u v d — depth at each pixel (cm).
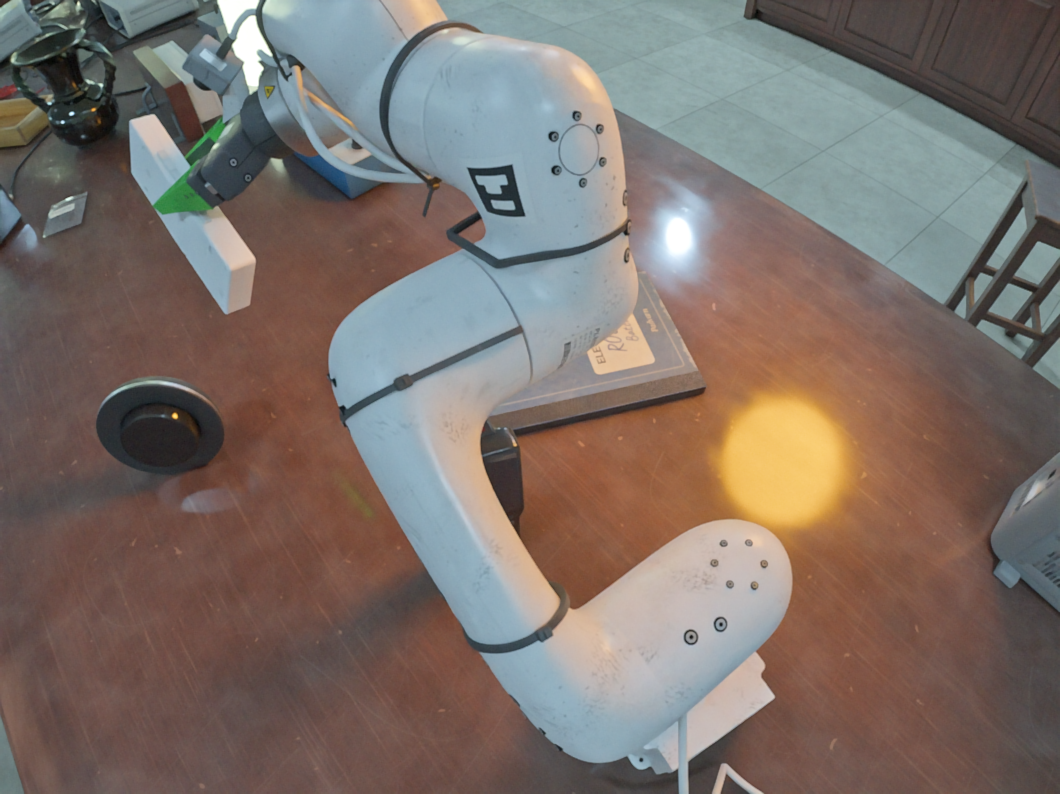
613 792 48.8
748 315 80.0
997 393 71.5
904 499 63.6
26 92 105.9
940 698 51.2
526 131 24.1
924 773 47.5
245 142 42.8
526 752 51.0
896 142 265.2
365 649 56.6
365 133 34.7
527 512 64.5
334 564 61.6
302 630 57.7
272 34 33.4
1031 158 262.3
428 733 52.1
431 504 26.5
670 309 80.9
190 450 64.5
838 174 248.3
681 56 315.5
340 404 28.5
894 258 216.4
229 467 68.7
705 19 348.4
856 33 304.1
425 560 28.7
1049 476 55.6
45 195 105.9
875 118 278.1
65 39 103.8
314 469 68.3
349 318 28.4
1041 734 48.1
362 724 52.5
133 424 59.7
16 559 61.9
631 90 291.8
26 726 51.2
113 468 68.9
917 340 76.9
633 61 311.7
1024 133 261.2
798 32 335.2
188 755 50.6
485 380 28.3
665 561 32.8
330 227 93.5
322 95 39.4
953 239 223.3
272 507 65.6
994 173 252.5
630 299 31.7
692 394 72.3
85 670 54.9
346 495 66.3
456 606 28.5
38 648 56.0
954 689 51.6
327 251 90.1
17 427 73.0
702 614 30.1
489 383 28.6
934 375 73.4
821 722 51.0
